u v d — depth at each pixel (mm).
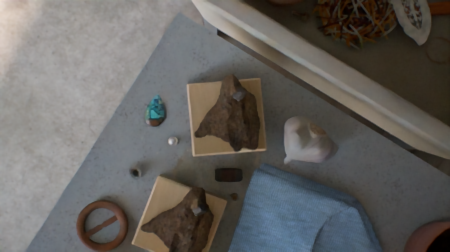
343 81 645
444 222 655
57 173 1501
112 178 702
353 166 701
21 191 1500
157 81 706
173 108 705
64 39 1514
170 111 704
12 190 1500
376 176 700
